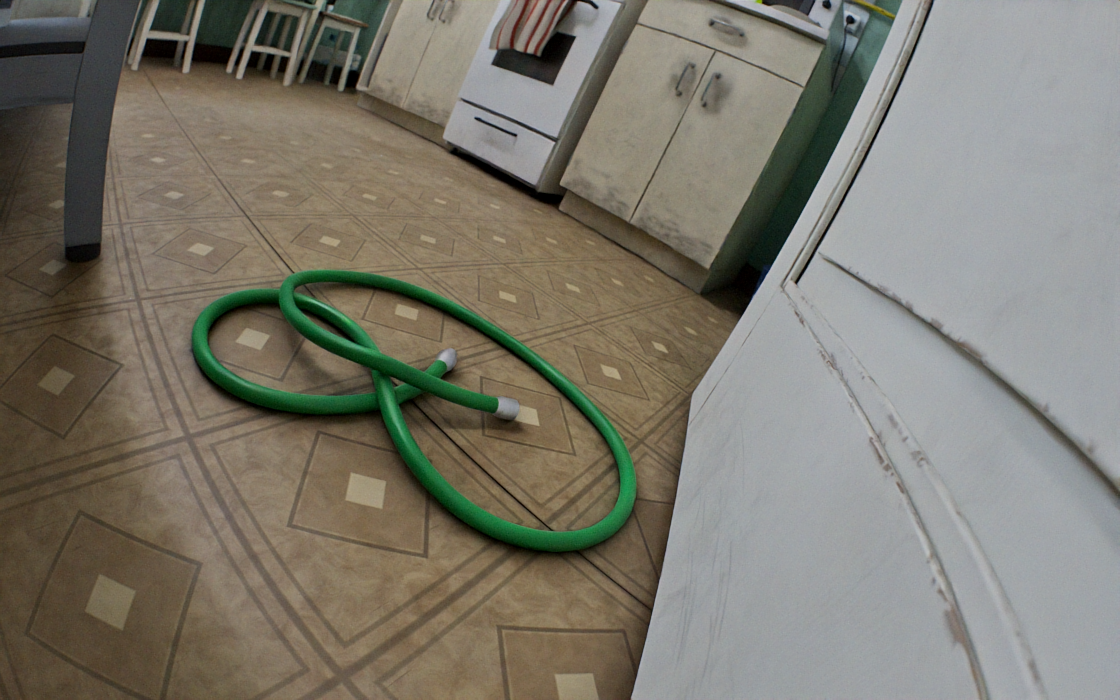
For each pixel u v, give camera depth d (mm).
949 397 149
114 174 475
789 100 1039
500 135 1487
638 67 1232
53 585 117
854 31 1278
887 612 107
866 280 269
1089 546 54
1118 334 61
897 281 222
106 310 291
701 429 500
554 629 275
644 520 409
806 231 478
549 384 547
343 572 244
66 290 272
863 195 341
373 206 813
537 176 1442
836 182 435
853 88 1362
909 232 228
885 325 235
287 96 1574
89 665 103
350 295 519
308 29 1820
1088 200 81
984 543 95
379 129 1579
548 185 1501
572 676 247
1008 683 51
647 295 1067
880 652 98
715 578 247
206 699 135
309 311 450
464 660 230
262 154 820
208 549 205
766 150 1103
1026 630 61
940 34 255
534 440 446
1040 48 111
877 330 242
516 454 417
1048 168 106
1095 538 53
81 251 304
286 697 162
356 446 338
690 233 1258
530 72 1676
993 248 138
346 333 444
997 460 106
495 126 1444
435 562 283
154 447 233
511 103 1438
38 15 1119
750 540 236
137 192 470
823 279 389
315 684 177
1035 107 118
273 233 559
